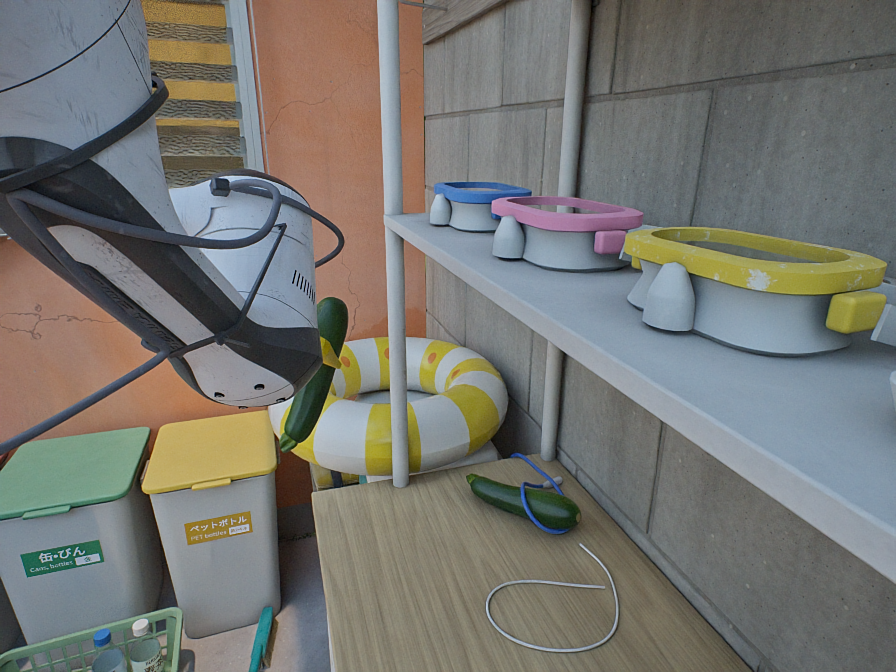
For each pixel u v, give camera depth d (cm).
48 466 149.8
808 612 57.3
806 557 56.8
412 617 70.8
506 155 115.6
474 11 119.5
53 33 22.3
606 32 79.7
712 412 23.3
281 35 152.2
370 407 101.1
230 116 155.2
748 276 28.1
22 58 22.0
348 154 166.7
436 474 100.4
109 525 141.5
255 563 158.7
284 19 151.3
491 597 73.9
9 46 21.7
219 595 158.5
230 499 149.2
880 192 46.8
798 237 54.0
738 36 58.7
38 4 21.6
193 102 157.0
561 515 83.4
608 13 78.9
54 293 155.1
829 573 54.6
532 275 46.3
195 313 32.0
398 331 87.5
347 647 66.7
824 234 51.6
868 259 29.0
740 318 29.9
